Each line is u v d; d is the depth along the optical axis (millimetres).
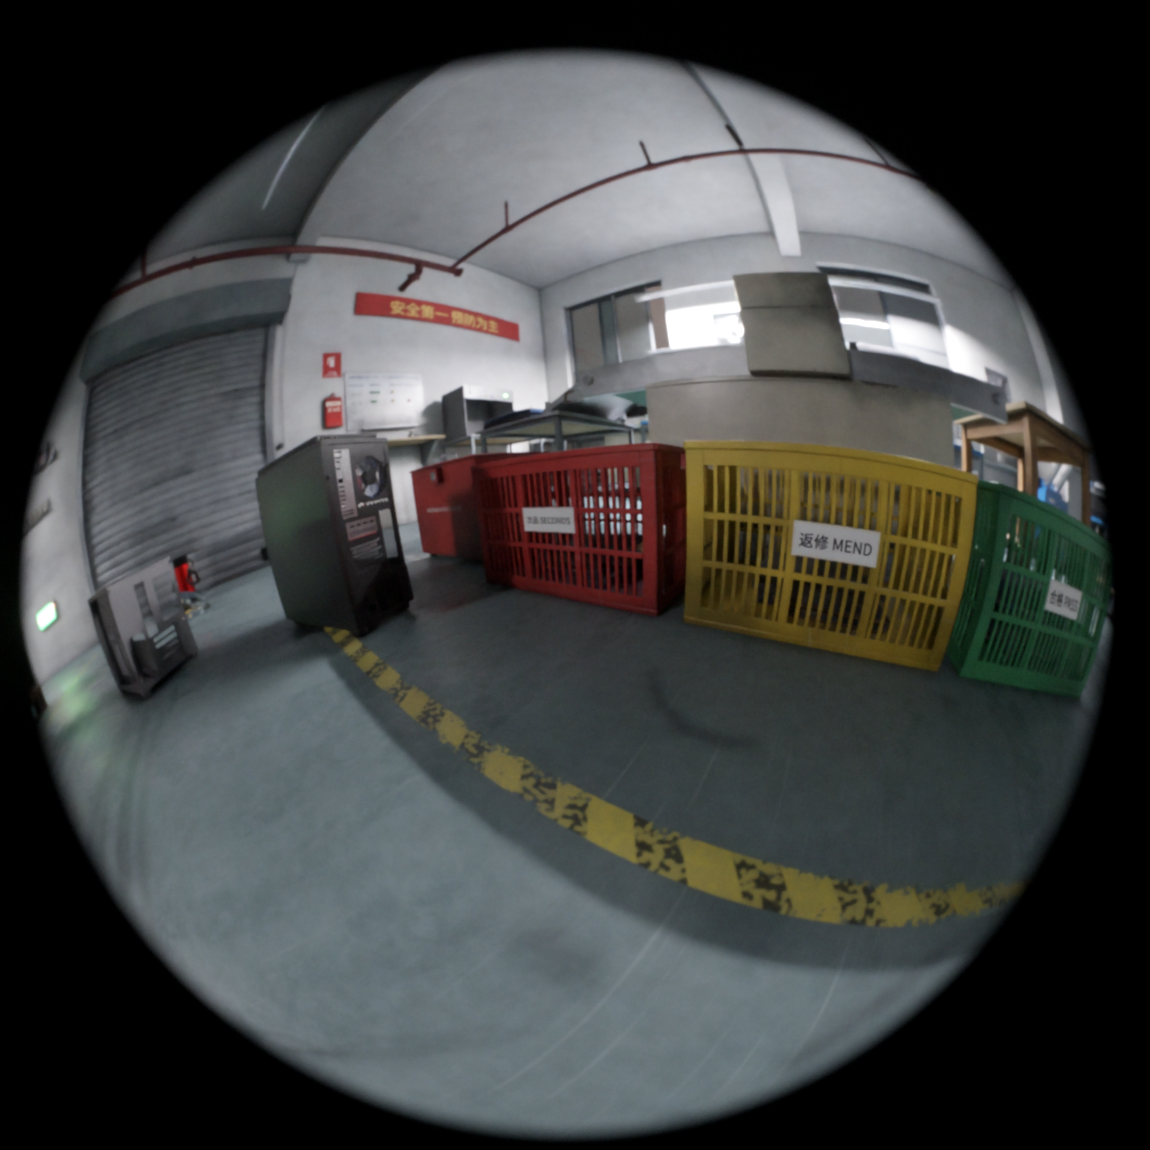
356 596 678
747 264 2182
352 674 556
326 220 966
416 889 201
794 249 1653
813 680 428
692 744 362
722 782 300
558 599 851
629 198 1693
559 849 252
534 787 326
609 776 334
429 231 1951
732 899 175
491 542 955
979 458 1067
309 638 717
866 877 137
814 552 464
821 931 113
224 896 105
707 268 2481
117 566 825
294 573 703
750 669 487
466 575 1132
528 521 836
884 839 162
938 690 306
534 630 695
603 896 202
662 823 267
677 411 1032
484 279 3082
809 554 470
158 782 182
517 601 859
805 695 401
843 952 82
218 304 822
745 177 964
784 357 705
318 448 539
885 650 415
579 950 155
